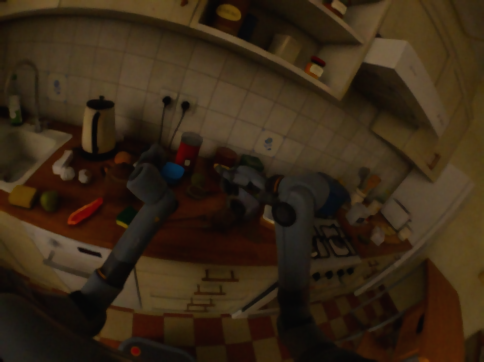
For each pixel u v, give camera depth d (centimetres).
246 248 60.2
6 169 33.2
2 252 34.4
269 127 94.3
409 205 137.7
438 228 106.4
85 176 46.8
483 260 81.0
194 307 87.9
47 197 32.0
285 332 32.3
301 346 24.0
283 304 34.5
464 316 74.9
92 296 24.3
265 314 104.4
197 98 77.8
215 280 56.5
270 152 103.7
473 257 93.4
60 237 36.6
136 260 33.4
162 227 51.1
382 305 164.7
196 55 66.3
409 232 116.8
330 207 99.2
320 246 84.5
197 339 88.5
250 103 84.5
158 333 81.2
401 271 169.7
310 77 52.1
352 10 53.0
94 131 48.2
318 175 34.2
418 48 48.4
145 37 56.0
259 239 66.0
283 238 29.2
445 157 101.3
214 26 41.8
